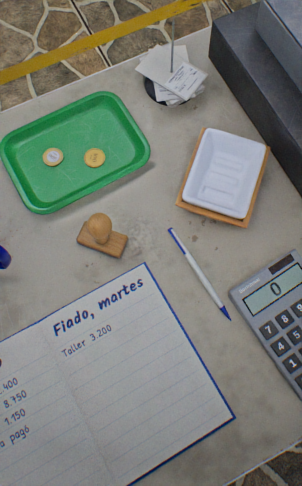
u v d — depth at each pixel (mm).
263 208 911
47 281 861
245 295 831
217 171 914
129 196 919
